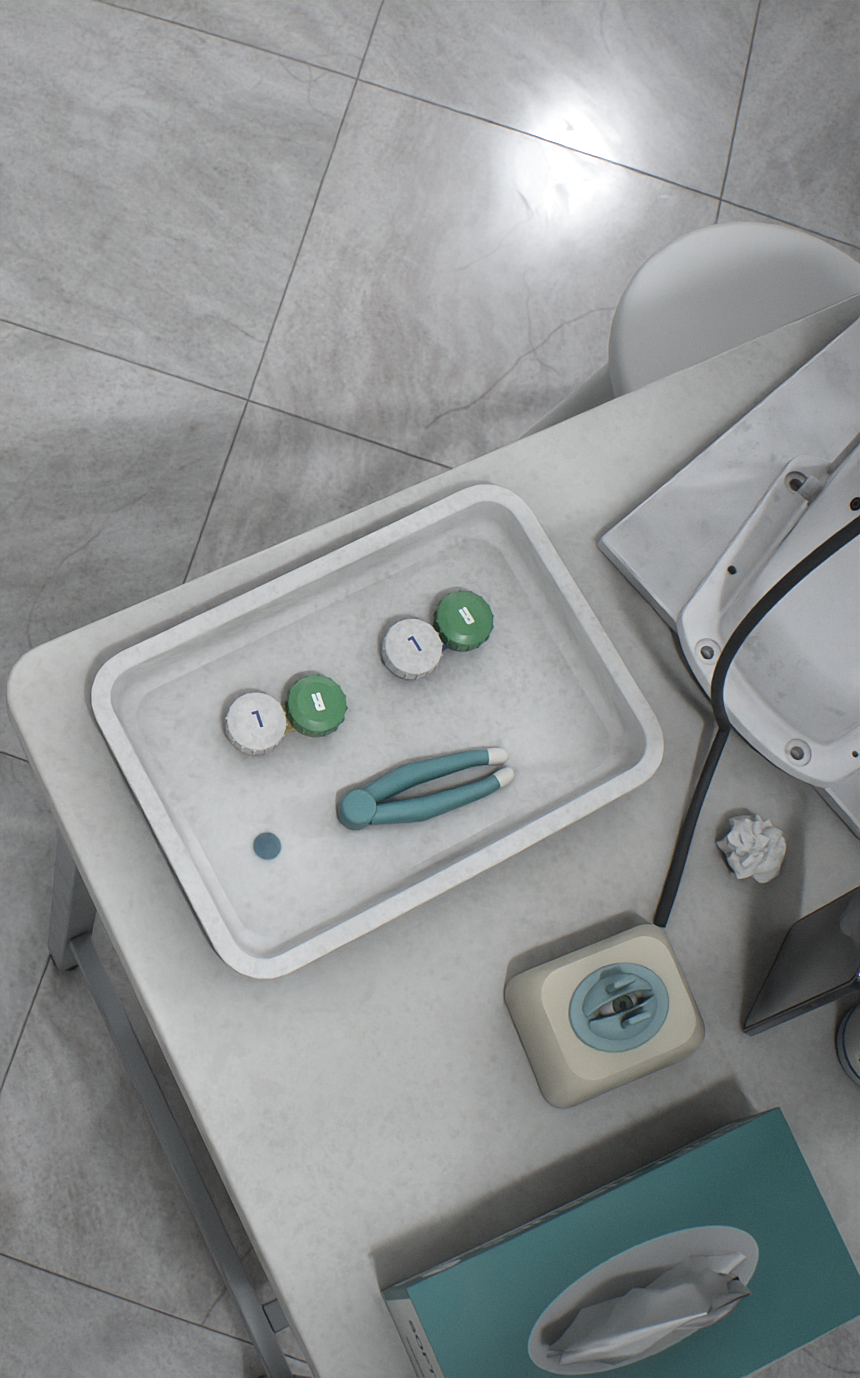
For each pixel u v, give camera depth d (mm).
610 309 2077
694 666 1092
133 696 1102
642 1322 858
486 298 2082
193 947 1050
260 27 2228
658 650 1116
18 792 1869
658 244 2111
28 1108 1750
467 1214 990
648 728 1072
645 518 1134
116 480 1998
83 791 1086
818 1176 993
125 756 1069
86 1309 1676
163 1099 1592
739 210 2129
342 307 2078
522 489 1157
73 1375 1653
